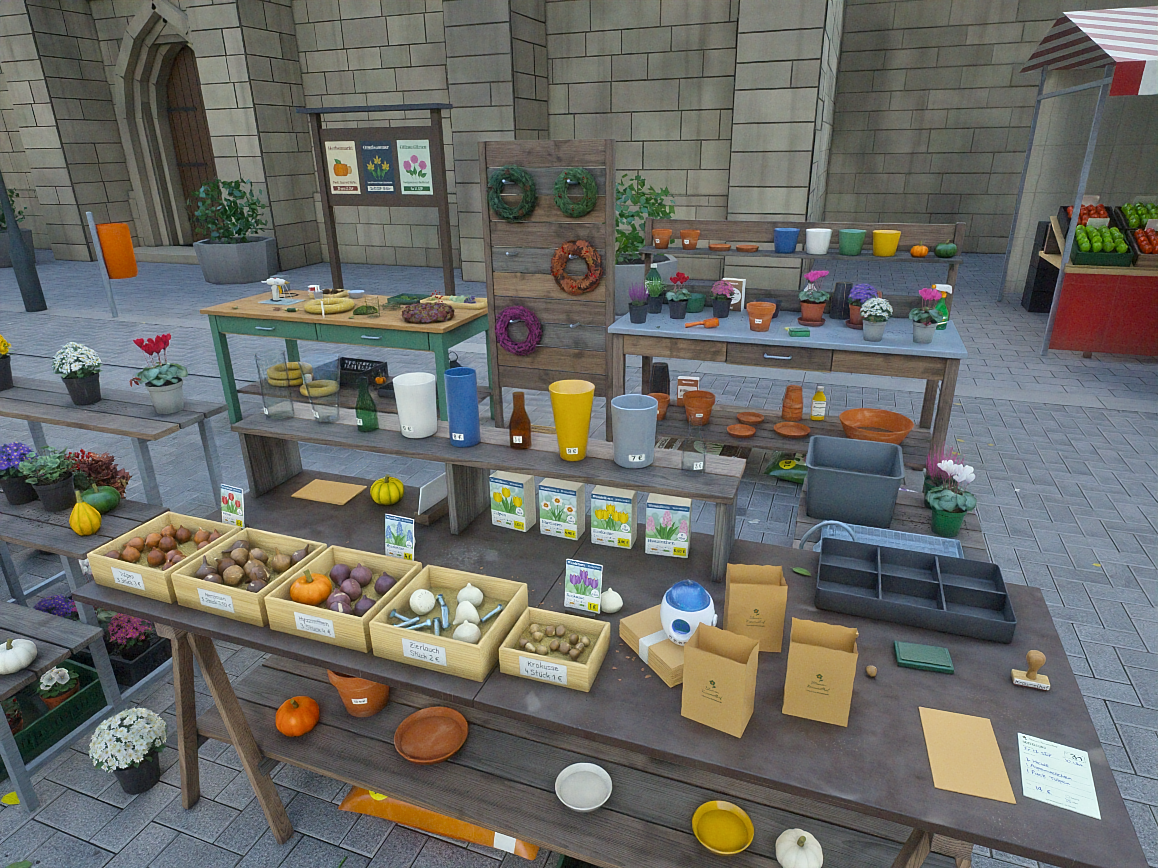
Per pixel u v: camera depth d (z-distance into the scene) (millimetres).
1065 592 2987
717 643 1342
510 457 1876
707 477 1746
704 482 1720
